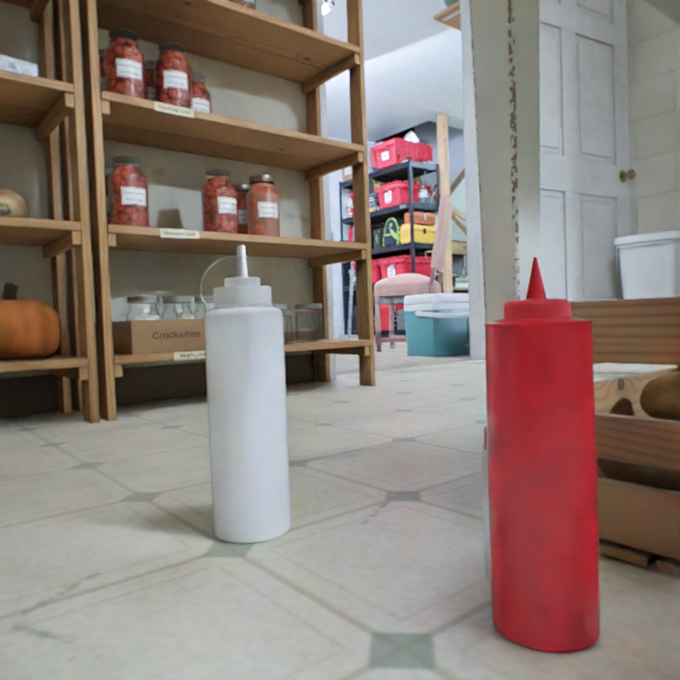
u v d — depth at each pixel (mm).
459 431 1068
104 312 1326
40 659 375
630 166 3167
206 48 1732
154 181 1699
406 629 395
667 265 2691
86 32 1317
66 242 1324
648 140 3089
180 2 1482
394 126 6879
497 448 376
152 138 1609
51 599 458
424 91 5850
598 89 2967
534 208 567
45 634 406
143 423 1285
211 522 623
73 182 1325
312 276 2055
